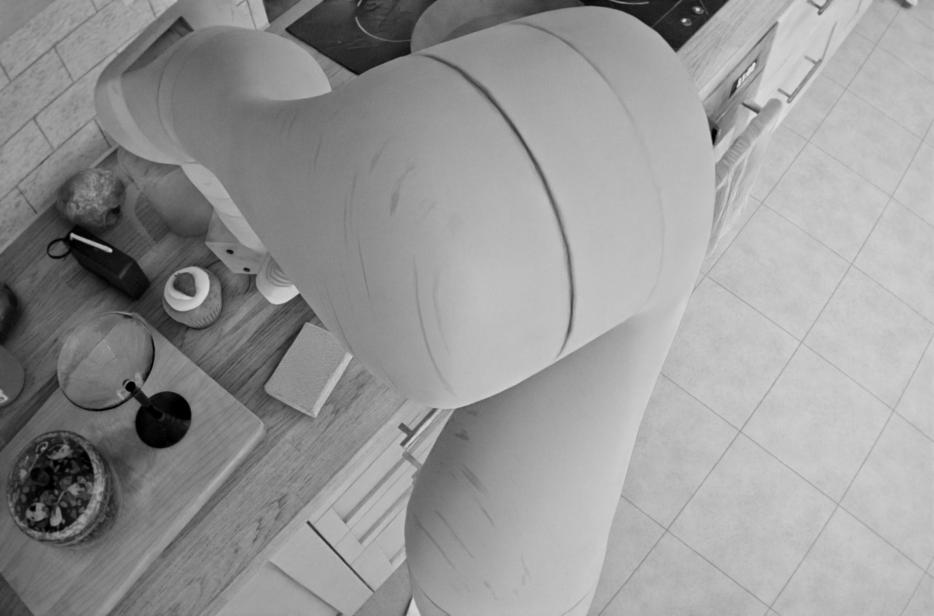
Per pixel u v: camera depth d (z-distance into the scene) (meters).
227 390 0.962
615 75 0.194
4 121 0.962
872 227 2.087
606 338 0.260
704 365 1.926
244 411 0.924
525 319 0.184
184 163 0.440
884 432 1.811
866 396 1.859
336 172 0.181
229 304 1.018
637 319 0.244
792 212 2.121
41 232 1.092
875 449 1.793
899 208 2.113
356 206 0.178
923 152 2.207
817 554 1.689
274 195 0.219
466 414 0.326
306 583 1.196
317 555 1.156
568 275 0.187
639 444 1.844
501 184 0.175
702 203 0.207
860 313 1.966
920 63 2.390
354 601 1.492
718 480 1.790
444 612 0.344
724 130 1.402
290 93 0.287
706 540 1.727
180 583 0.853
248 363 0.977
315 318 1.002
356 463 0.936
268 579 1.080
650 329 0.246
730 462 1.808
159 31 0.421
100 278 1.048
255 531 0.879
